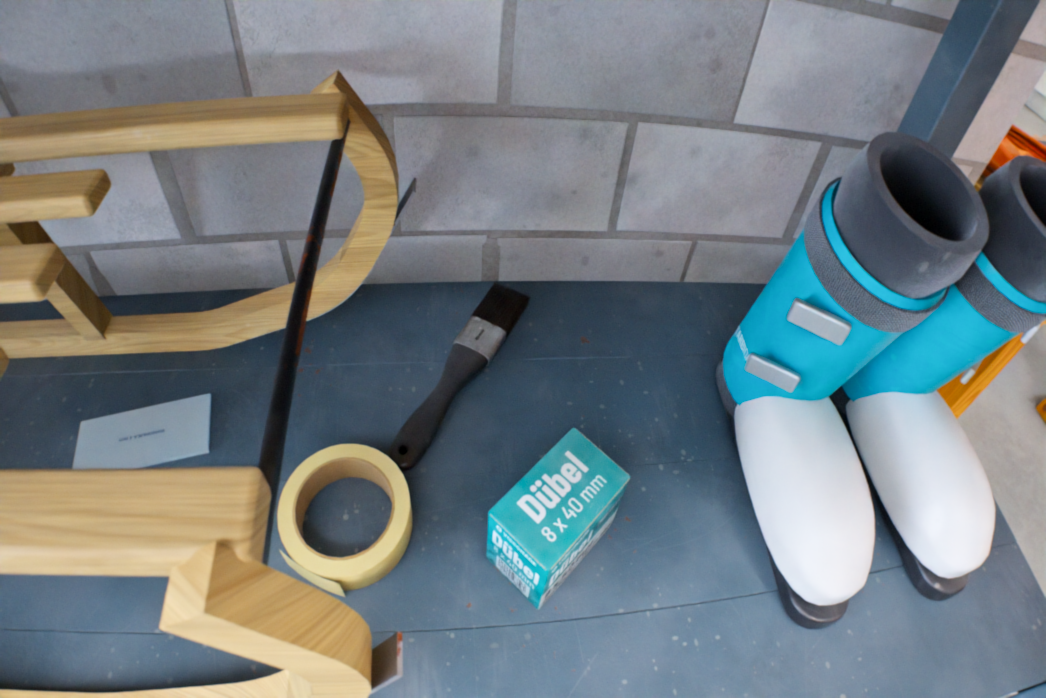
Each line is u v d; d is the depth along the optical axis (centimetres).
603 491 38.9
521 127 57.9
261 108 34.2
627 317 59.3
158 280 65.0
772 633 40.6
